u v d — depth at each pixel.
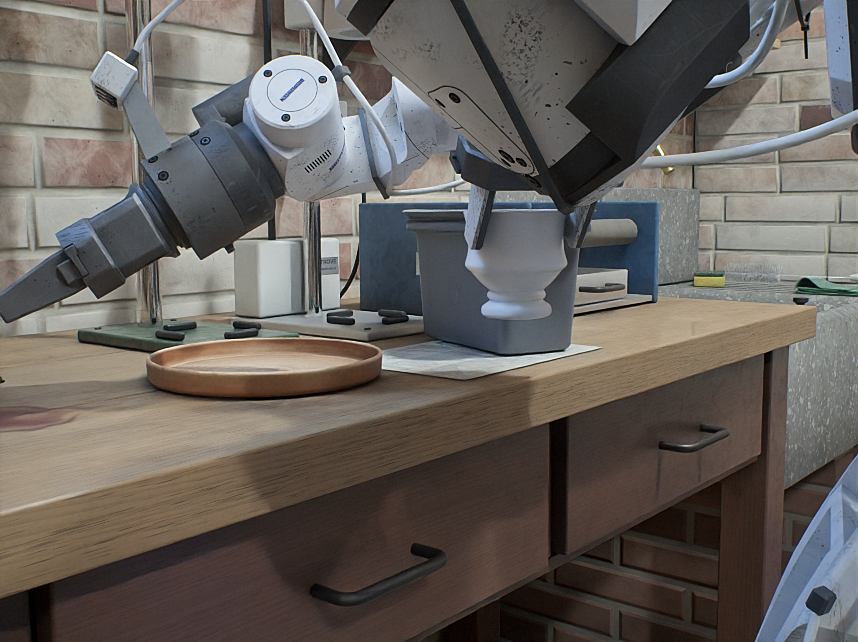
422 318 1.190
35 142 1.161
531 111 0.368
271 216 0.776
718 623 1.465
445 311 1.043
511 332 0.954
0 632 0.542
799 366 1.556
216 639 0.640
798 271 2.384
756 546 1.417
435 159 1.729
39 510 0.505
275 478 0.630
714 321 1.244
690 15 0.332
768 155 2.405
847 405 1.766
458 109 0.387
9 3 1.125
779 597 0.632
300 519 0.692
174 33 1.297
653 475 1.116
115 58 0.703
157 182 0.728
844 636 0.504
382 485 0.757
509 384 0.828
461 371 0.879
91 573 0.566
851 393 1.780
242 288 1.205
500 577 0.891
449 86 0.376
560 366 0.911
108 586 0.575
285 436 0.644
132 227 0.721
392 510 0.768
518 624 1.900
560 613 1.836
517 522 0.906
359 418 0.696
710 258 2.525
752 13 0.383
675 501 1.201
